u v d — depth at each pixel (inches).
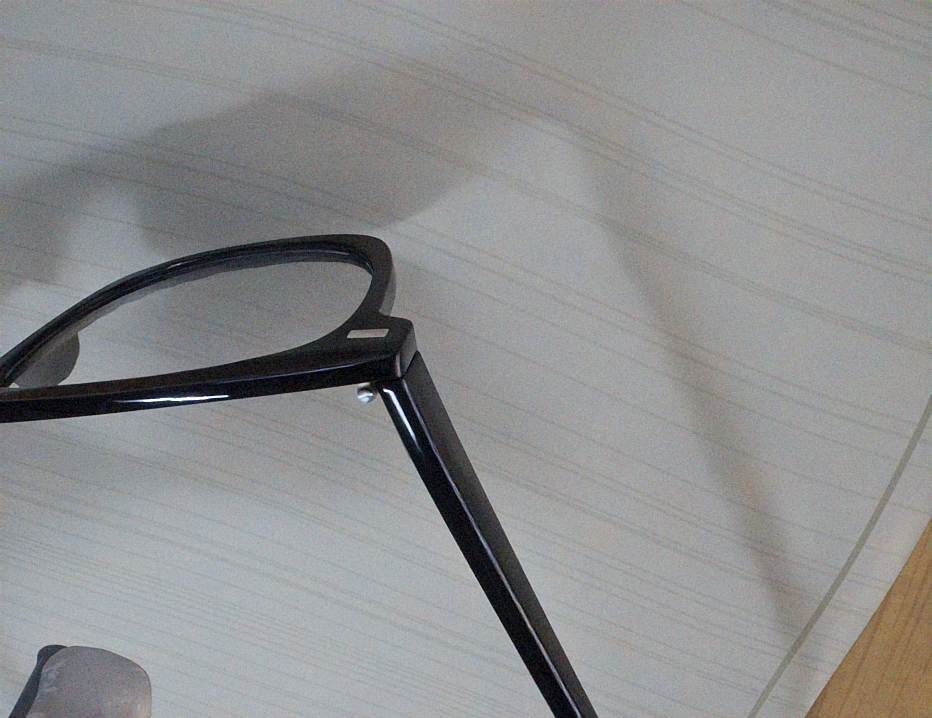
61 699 5.83
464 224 8.58
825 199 8.06
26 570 10.54
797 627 9.37
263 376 7.19
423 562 9.69
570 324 8.75
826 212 8.10
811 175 8.02
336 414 9.34
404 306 8.91
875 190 7.98
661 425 8.92
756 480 8.93
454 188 8.49
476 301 8.80
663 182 8.22
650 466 9.06
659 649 9.70
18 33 8.57
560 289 8.66
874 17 7.55
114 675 6.09
